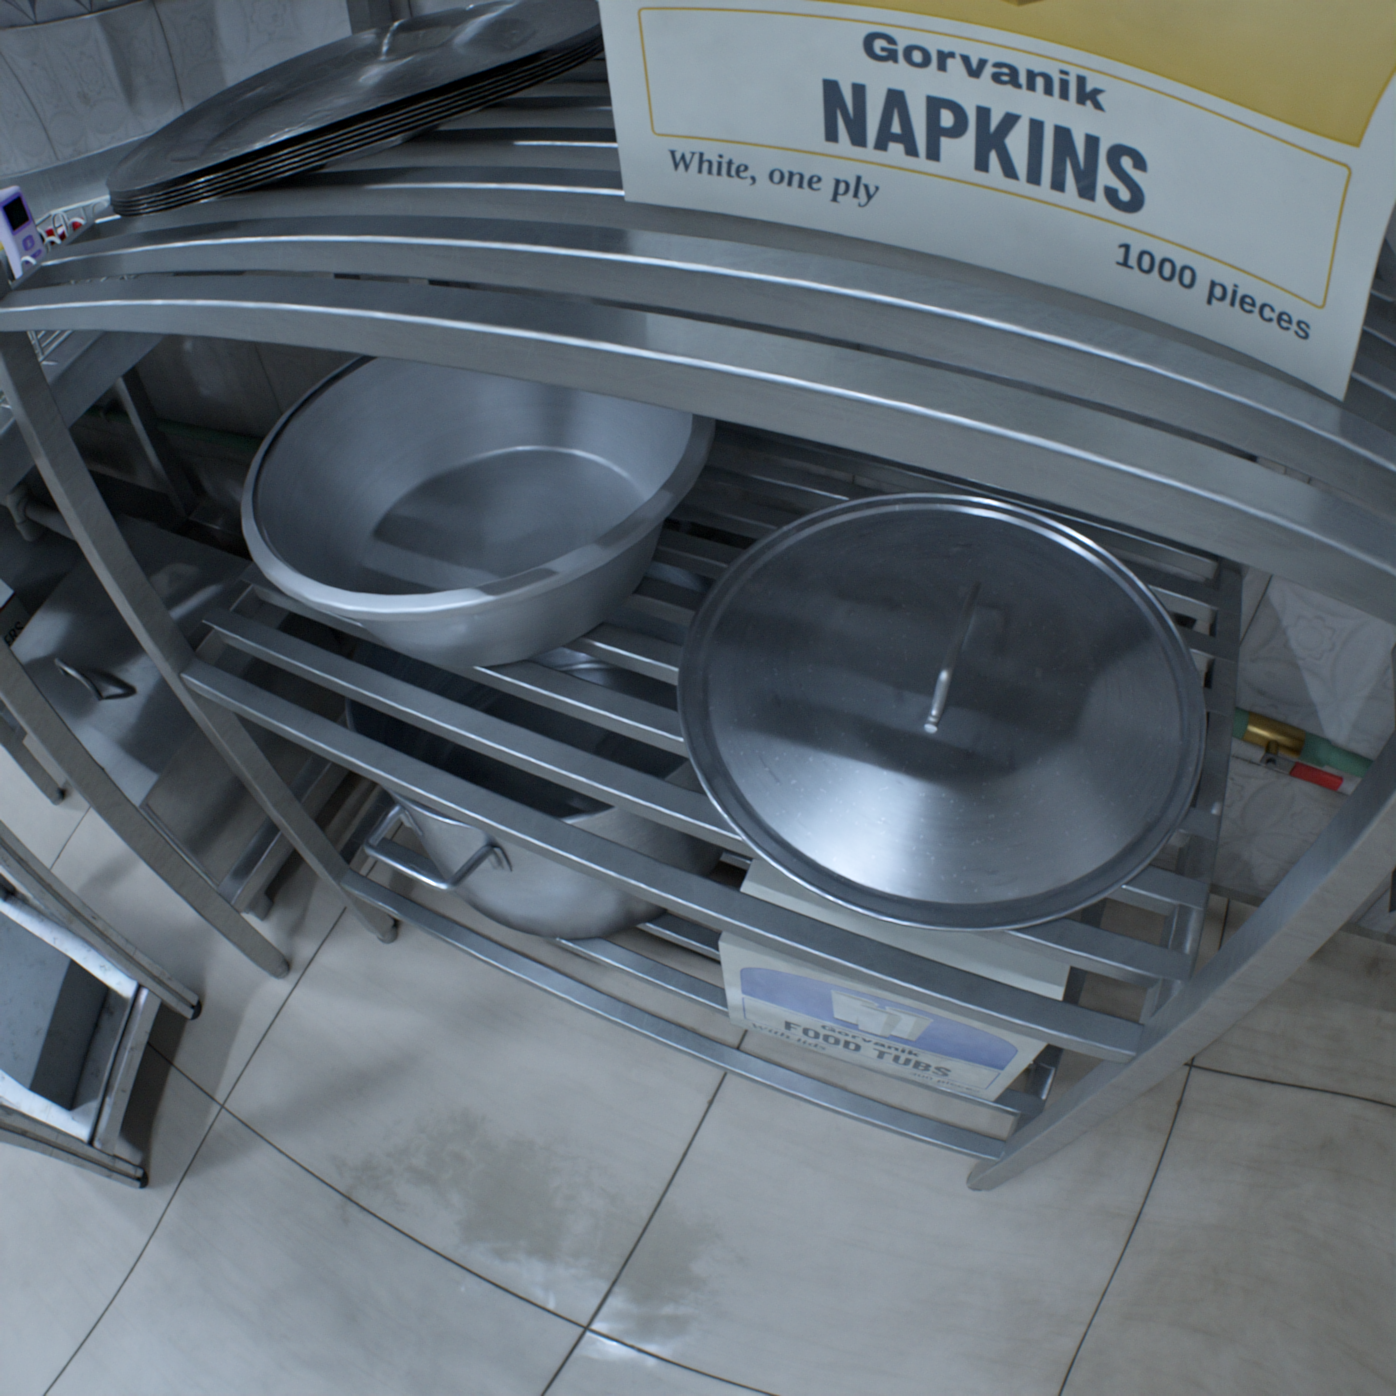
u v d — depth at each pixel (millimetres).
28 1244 918
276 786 958
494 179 401
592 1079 1127
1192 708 669
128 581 700
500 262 357
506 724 723
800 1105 1085
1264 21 177
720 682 725
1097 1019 535
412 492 909
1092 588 749
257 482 738
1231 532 234
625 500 874
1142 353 273
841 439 278
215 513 1606
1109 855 605
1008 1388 779
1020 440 249
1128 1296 831
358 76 546
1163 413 279
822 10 257
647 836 917
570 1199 1023
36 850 1385
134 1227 946
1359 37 169
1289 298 244
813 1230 976
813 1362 850
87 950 1101
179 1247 935
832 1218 984
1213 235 247
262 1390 810
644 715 719
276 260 407
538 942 1256
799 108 295
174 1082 1118
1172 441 244
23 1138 767
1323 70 178
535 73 433
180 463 1628
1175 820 608
